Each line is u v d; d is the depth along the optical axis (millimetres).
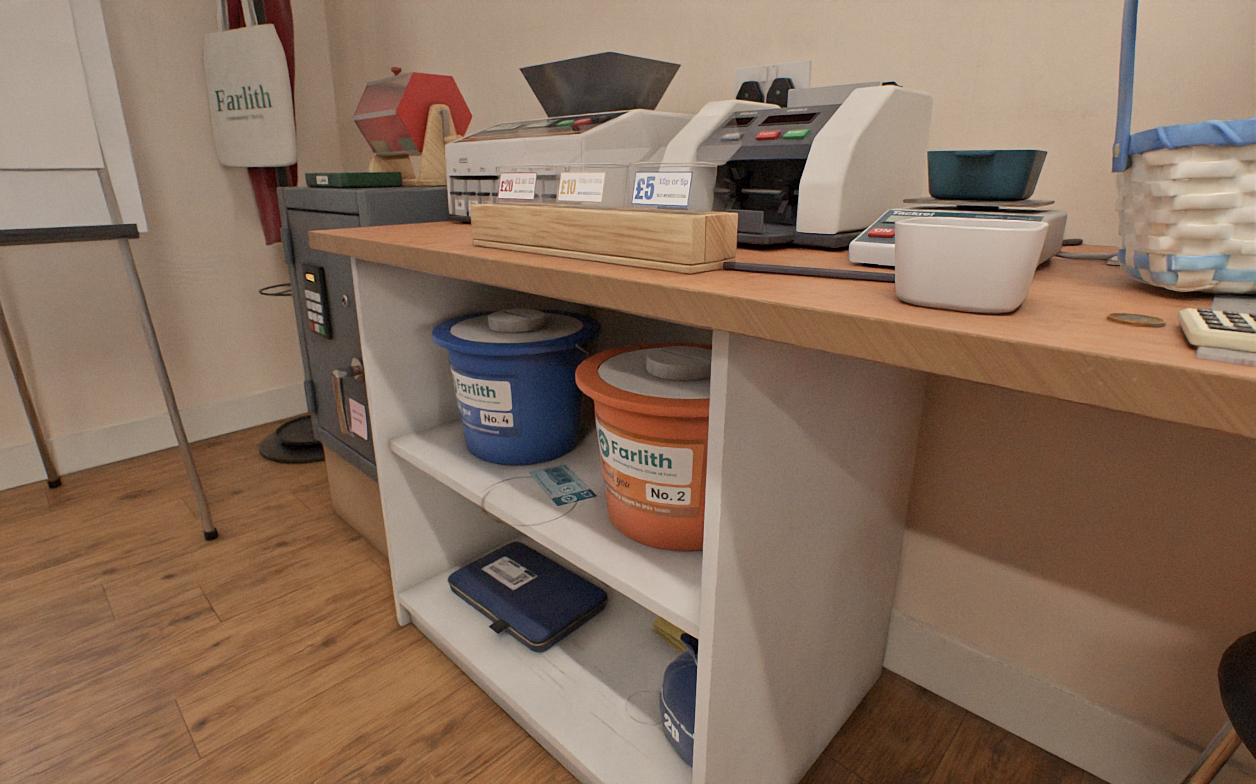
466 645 1099
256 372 2242
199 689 1097
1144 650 869
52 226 1374
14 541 1539
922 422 1023
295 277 1458
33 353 1793
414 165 1952
